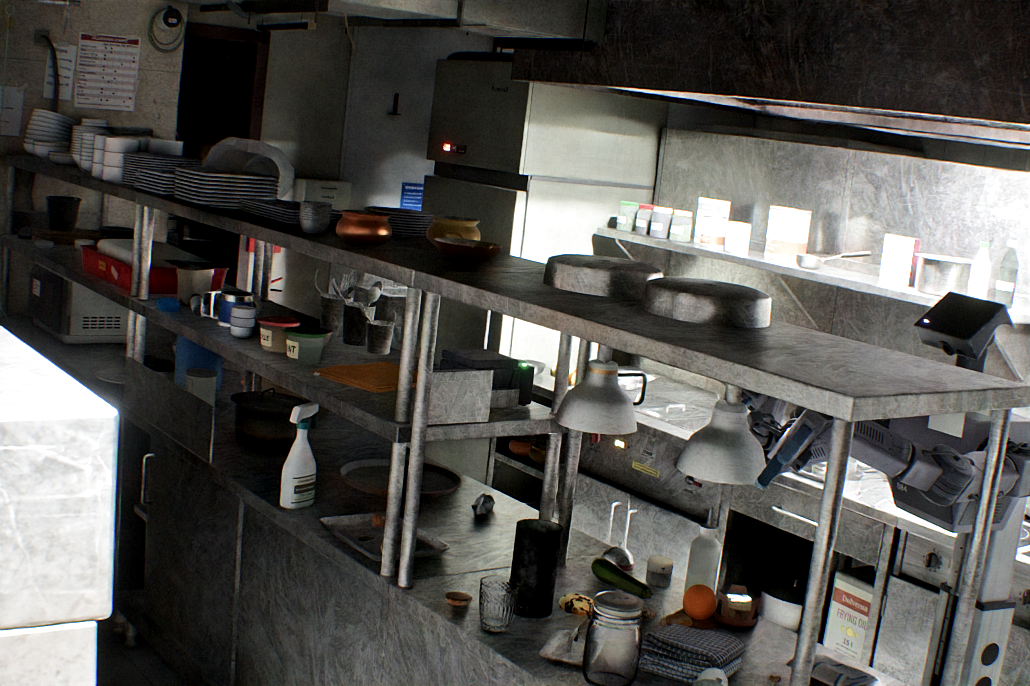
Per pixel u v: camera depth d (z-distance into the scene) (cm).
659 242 551.9
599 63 491.4
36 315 529.1
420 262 298.7
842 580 436.7
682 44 455.8
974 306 288.3
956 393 206.0
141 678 418.5
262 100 700.8
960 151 791.2
